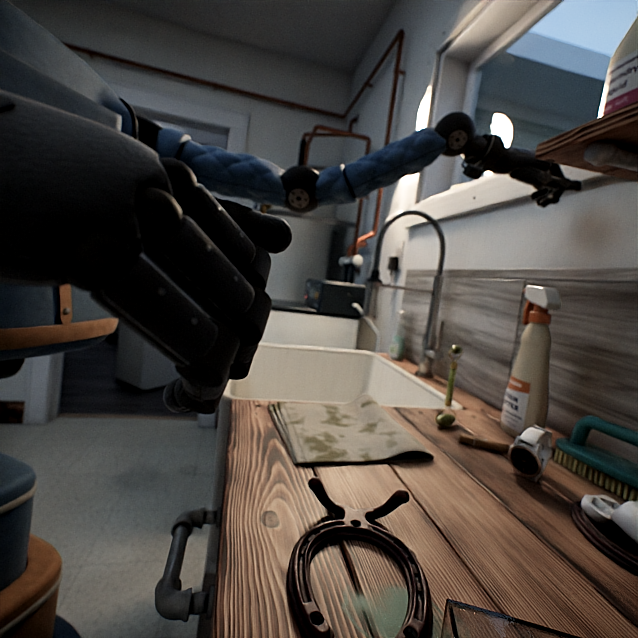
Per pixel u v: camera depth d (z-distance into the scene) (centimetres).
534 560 33.5
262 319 14.1
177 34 232.3
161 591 37.1
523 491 45.6
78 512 161.2
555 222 77.3
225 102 242.0
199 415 258.1
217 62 238.7
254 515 34.5
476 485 45.4
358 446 50.5
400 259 148.5
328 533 32.5
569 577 32.1
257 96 241.0
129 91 228.2
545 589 30.4
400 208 155.4
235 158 70.1
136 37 227.7
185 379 13.2
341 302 156.4
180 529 45.8
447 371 107.3
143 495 177.2
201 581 133.6
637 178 56.2
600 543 36.6
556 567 33.1
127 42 226.9
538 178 64.4
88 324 55.6
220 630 23.4
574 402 67.6
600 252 67.0
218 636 23.1
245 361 15.8
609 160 45.6
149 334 10.9
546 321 62.6
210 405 14.2
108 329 60.0
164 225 11.2
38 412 234.6
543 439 51.2
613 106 49.8
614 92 50.0
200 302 13.0
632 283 60.2
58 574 60.2
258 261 15.4
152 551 144.4
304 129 254.8
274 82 247.5
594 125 44.7
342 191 70.1
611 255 65.0
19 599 54.4
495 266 93.7
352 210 225.2
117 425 245.9
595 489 48.7
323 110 251.3
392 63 184.3
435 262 122.7
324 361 133.7
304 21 213.2
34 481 58.1
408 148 65.8
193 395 13.8
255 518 34.1
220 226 14.0
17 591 55.2
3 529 54.0
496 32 119.3
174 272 12.1
